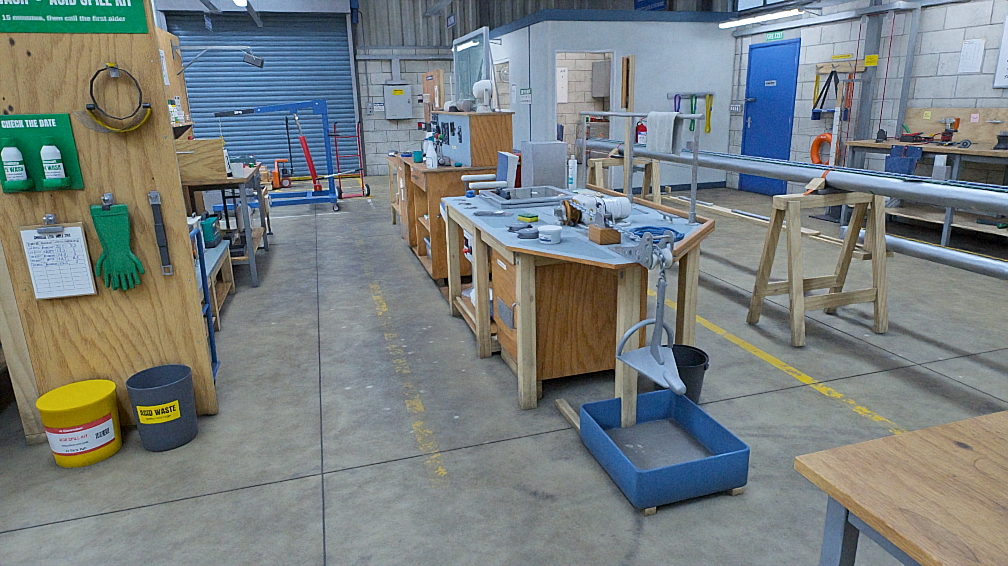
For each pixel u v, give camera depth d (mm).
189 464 2525
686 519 2122
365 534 2088
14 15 2318
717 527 2079
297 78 11433
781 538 2020
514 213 3413
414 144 12399
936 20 6151
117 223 2540
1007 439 1106
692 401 2836
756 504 2190
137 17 2431
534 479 2366
